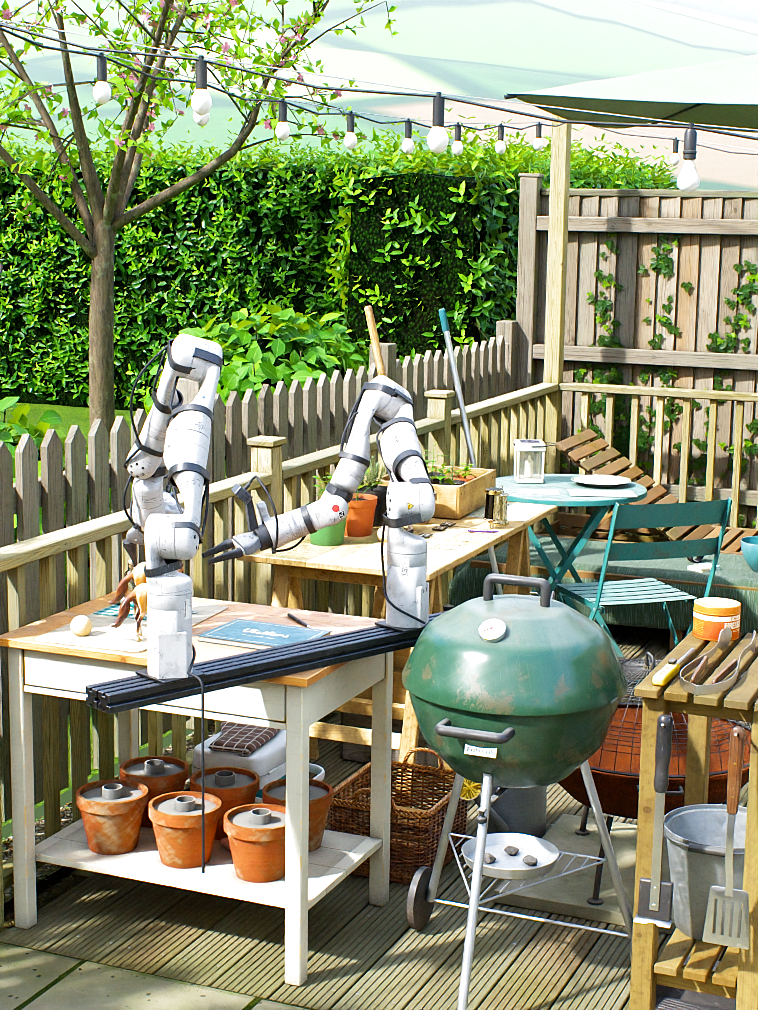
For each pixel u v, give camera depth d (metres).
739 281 7.930
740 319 7.926
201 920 4.139
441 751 3.644
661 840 3.303
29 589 4.644
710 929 3.306
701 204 7.932
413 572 3.875
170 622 3.438
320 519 4.109
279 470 5.273
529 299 8.274
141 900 4.255
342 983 3.814
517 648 3.529
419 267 8.593
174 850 3.978
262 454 5.229
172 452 3.495
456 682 3.542
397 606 3.892
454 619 3.659
